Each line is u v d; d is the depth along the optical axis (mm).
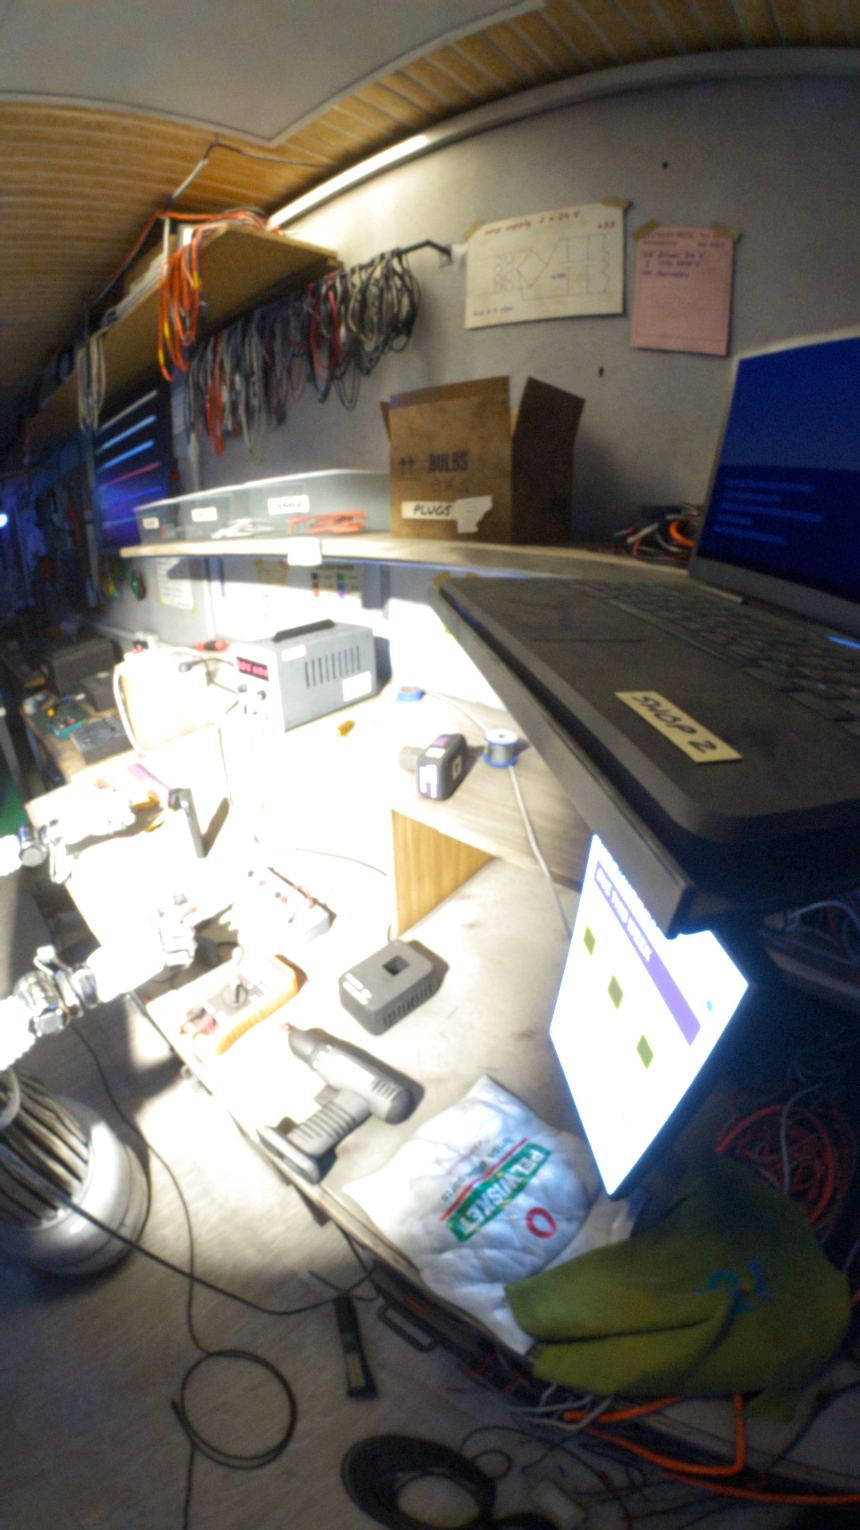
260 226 696
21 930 1863
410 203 687
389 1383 671
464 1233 432
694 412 607
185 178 642
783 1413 205
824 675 201
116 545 2026
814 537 286
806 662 221
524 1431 533
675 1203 473
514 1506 388
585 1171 504
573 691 175
